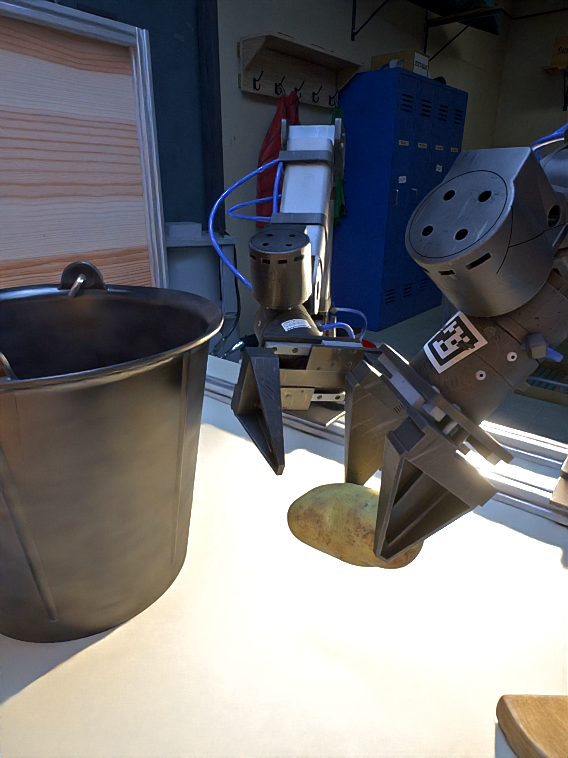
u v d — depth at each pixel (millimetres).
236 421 825
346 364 458
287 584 491
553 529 572
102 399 330
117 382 332
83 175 959
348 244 3776
